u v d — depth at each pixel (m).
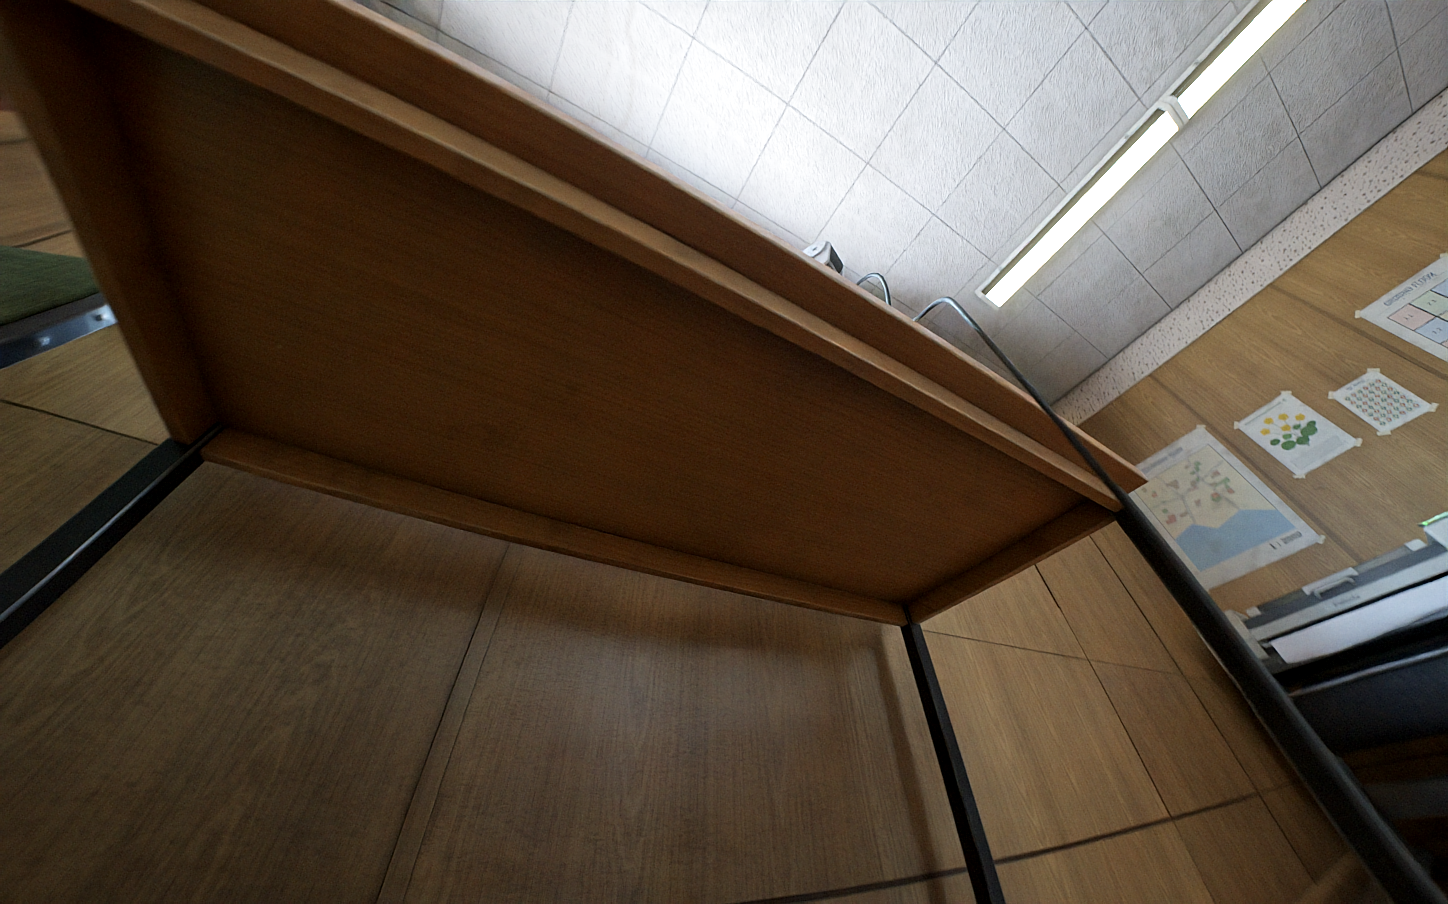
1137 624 1.606
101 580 0.345
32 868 0.242
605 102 1.864
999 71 1.830
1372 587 1.332
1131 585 1.873
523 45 1.693
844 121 1.963
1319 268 2.118
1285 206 2.256
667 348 0.389
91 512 0.315
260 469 0.418
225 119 0.241
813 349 0.350
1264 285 2.327
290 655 0.394
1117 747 1.006
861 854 0.550
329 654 0.412
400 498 0.479
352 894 0.315
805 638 0.750
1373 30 1.657
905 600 0.809
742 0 1.637
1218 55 1.701
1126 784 0.927
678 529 0.597
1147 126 1.922
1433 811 1.164
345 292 0.331
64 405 0.404
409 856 0.347
